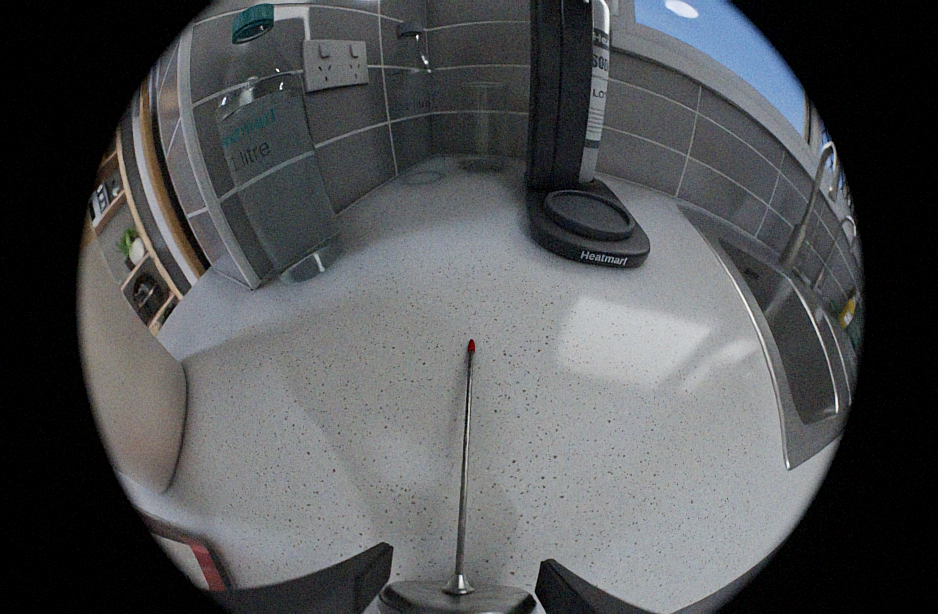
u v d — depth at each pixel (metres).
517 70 0.317
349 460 0.097
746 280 0.277
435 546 0.070
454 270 0.198
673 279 0.188
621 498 0.078
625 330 0.150
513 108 0.379
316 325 0.160
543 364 0.137
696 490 0.065
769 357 0.104
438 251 0.218
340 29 0.138
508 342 0.148
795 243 0.167
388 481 0.092
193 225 0.166
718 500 0.053
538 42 0.143
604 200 0.244
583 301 0.171
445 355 0.143
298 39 0.103
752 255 0.243
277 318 0.165
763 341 0.118
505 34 0.261
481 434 0.110
